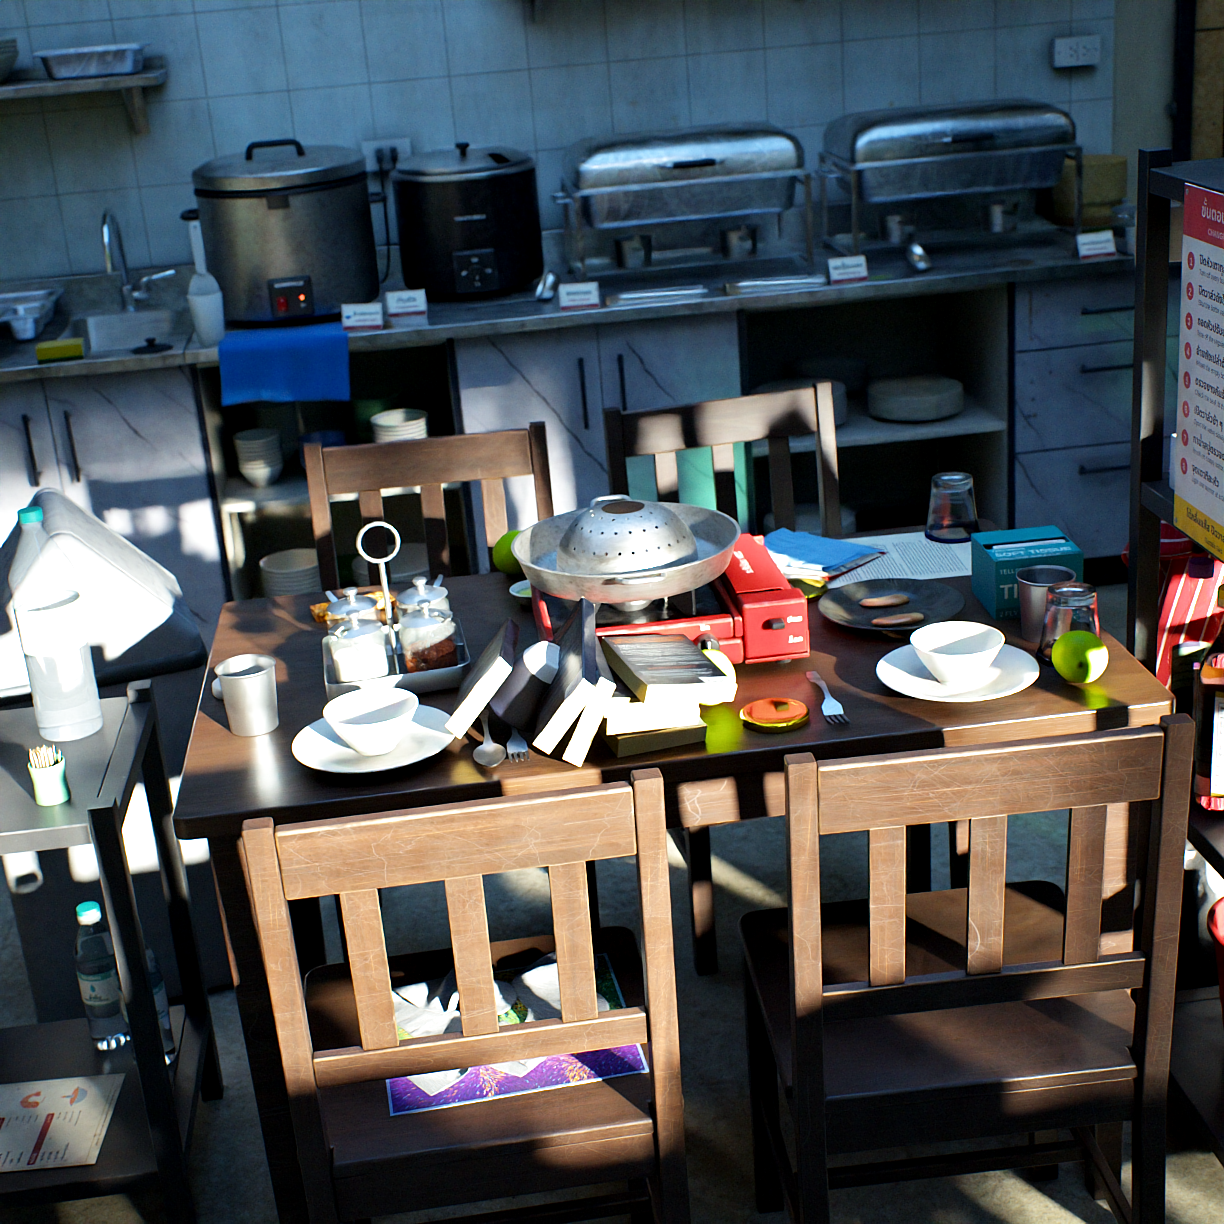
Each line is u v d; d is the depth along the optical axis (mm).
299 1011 1878
